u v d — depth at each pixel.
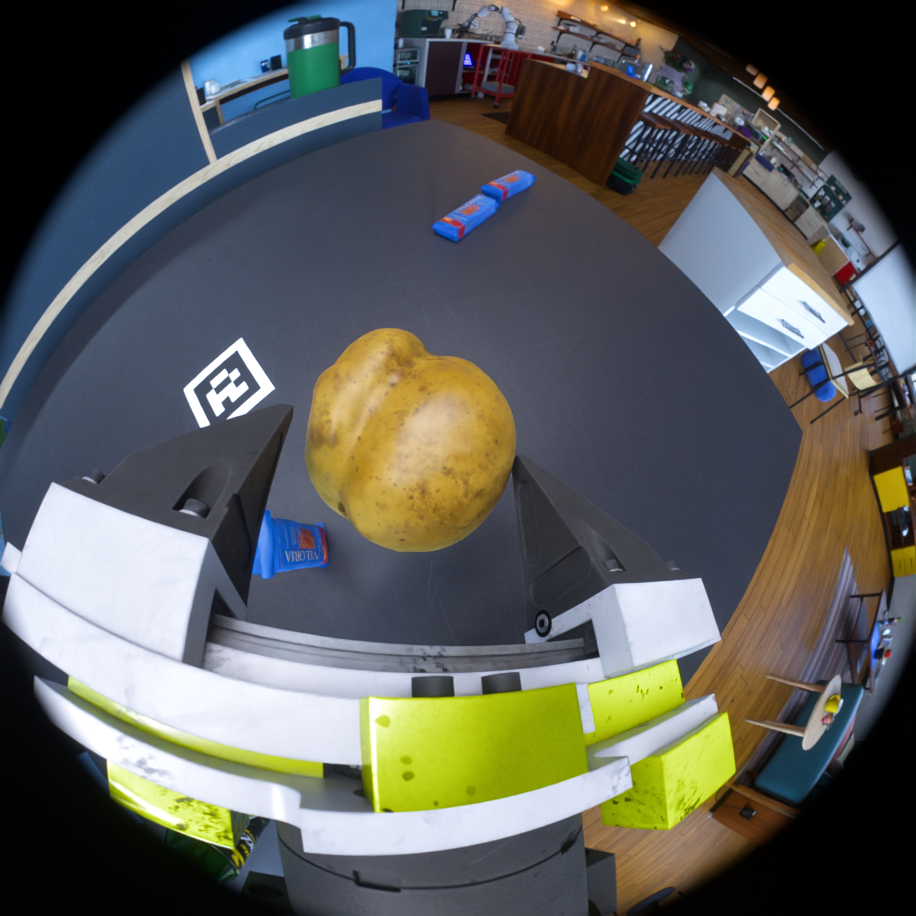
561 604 0.084
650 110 1.590
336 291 0.341
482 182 0.435
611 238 0.433
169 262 0.333
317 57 0.322
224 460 0.062
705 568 0.310
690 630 0.067
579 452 0.325
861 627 1.132
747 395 0.390
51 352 0.342
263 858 0.140
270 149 0.491
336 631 0.255
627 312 0.387
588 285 0.390
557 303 0.372
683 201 2.254
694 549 0.314
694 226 1.054
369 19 0.780
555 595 0.088
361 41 0.991
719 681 1.120
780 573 1.314
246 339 0.313
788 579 1.312
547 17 1.499
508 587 0.284
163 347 0.298
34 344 0.272
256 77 0.781
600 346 0.364
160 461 0.052
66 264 0.252
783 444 0.381
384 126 1.199
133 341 0.294
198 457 0.059
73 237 0.226
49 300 0.258
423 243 0.375
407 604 0.270
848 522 1.542
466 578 0.282
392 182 0.413
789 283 0.712
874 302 1.167
